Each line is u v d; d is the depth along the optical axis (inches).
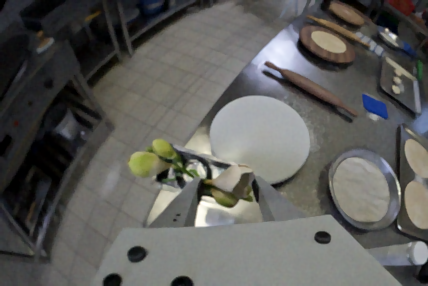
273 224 2.83
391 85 34.05
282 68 22.38
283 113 19.45
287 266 2.05
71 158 22.68
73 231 22.33
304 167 19.68
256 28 73.69
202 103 50.42
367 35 40.85
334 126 23.54
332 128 23.28
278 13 86.32
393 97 32.65
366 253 2.47
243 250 2.16
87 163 28.95
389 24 113.87
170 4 47.74
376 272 2.13
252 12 78.16
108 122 31.85
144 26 41.18
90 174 28.86
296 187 18.50
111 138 34.36
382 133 27.02
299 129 19.51
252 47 67.64
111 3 30.06
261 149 16.96
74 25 15.37
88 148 29.91
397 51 44.73
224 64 58.91
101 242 26.11
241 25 70.76
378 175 22.63
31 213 12.34
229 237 2.33
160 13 45.91
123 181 33.50
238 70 60.42
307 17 31.58
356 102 27.28
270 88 21.74
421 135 30.50
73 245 21.30
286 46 26.22
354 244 2.64
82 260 21.67
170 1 46.61
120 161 34.35
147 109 41.87
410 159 27.34
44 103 11.05
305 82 22.65
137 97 41.18
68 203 23.26
